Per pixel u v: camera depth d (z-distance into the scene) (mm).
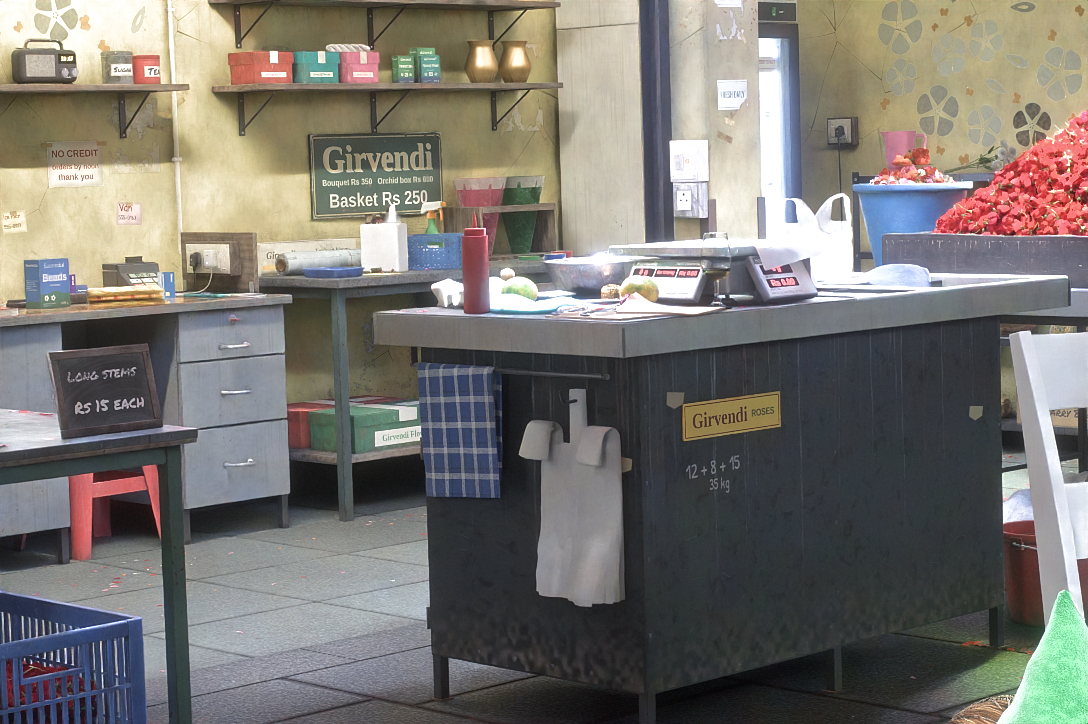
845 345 5269
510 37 9297
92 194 8023
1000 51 9357
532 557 5087
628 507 4872
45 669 4113
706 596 4990
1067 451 9247
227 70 8382
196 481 7651
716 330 4877
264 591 6771
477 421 5063
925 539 5495
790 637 5179
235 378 7741
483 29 9199
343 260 8389
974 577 5627
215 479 7702
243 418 7769
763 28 9303
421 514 8134
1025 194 6397
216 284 8107
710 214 6555
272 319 7834
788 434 5148
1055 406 3136
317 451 8218
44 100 7883
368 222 8335
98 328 7899
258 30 8468
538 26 9397
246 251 7974
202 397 7655
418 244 8662
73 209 7975
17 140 7820
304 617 6366
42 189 7891
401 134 8920
